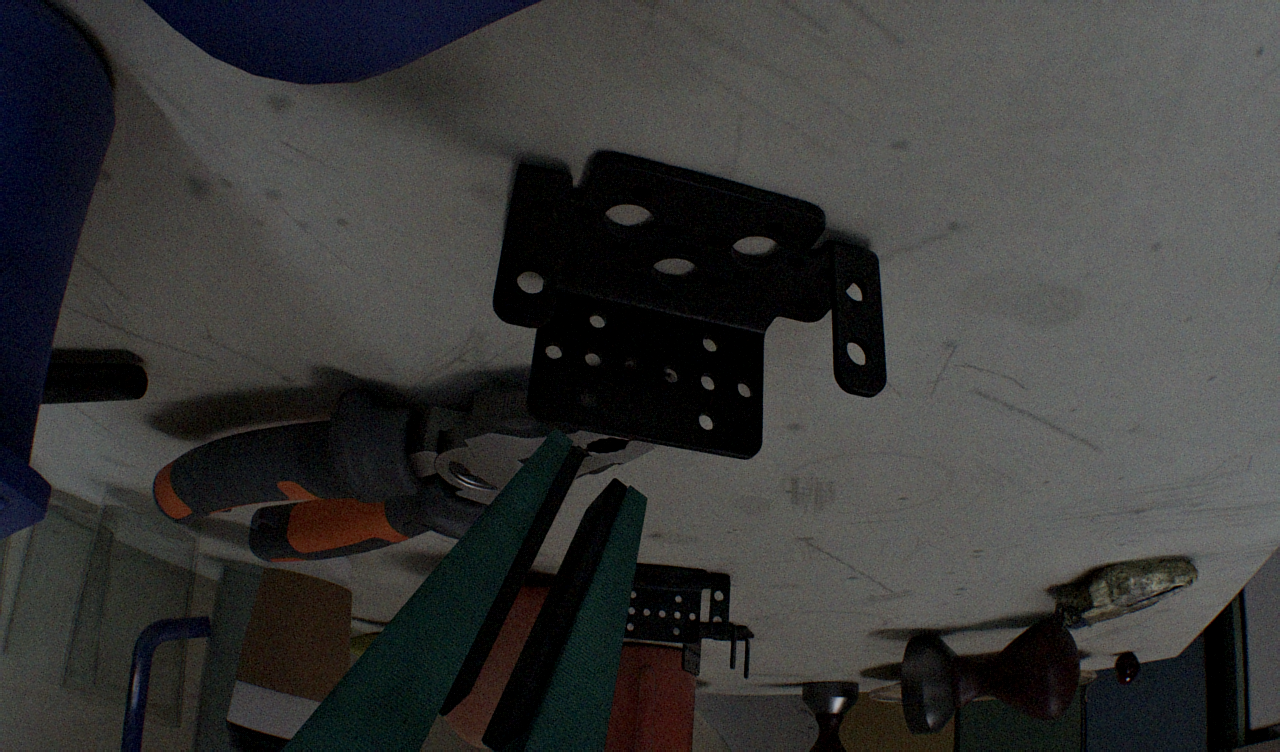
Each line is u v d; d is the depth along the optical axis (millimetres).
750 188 114
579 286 138
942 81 92
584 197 117
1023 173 104
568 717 67
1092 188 104
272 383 195
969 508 235
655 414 135
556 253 107
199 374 195
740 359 144
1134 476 205
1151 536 259
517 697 67
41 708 420
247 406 212
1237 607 1254
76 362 198
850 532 264
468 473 192
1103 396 162
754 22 88
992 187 108
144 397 216
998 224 115
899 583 330
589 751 66
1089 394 162
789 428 190
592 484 239
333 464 179
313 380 190
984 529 255
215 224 131
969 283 130
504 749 68
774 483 225
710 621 319
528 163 114
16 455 71
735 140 106
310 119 107
